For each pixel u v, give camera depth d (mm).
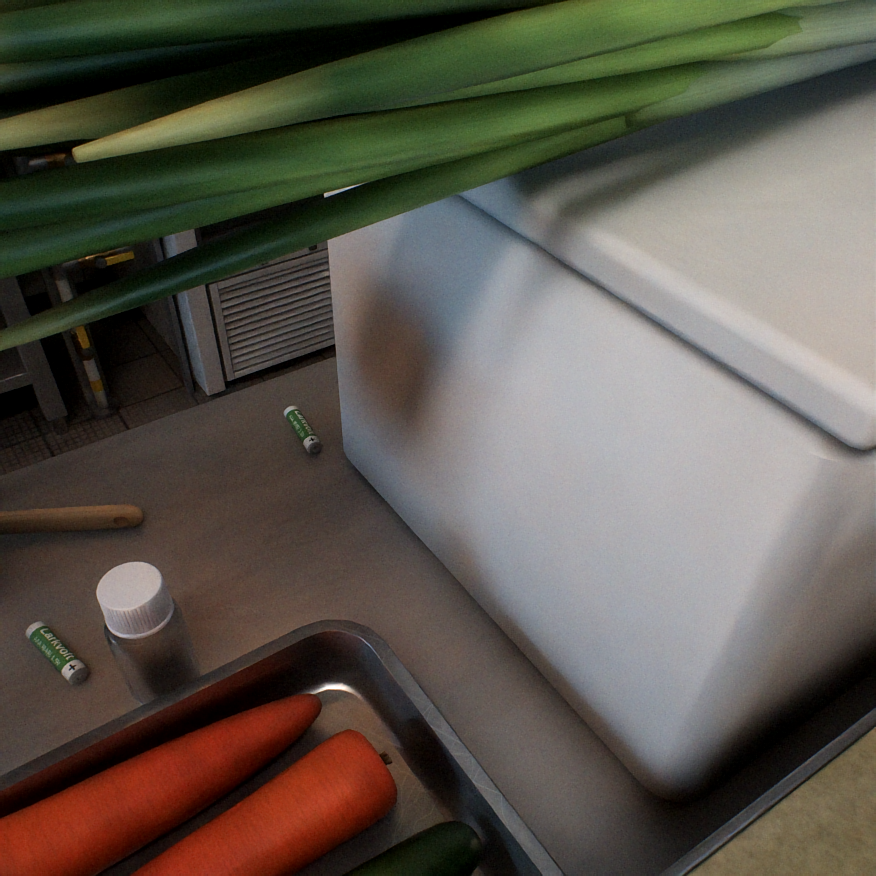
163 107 161
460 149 253
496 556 418
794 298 241
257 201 231
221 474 539
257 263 248
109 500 521
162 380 1862
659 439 280
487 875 360
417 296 380
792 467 238
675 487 283
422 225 352
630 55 253
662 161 307
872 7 325
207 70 168
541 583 390
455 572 470
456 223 330
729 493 263
